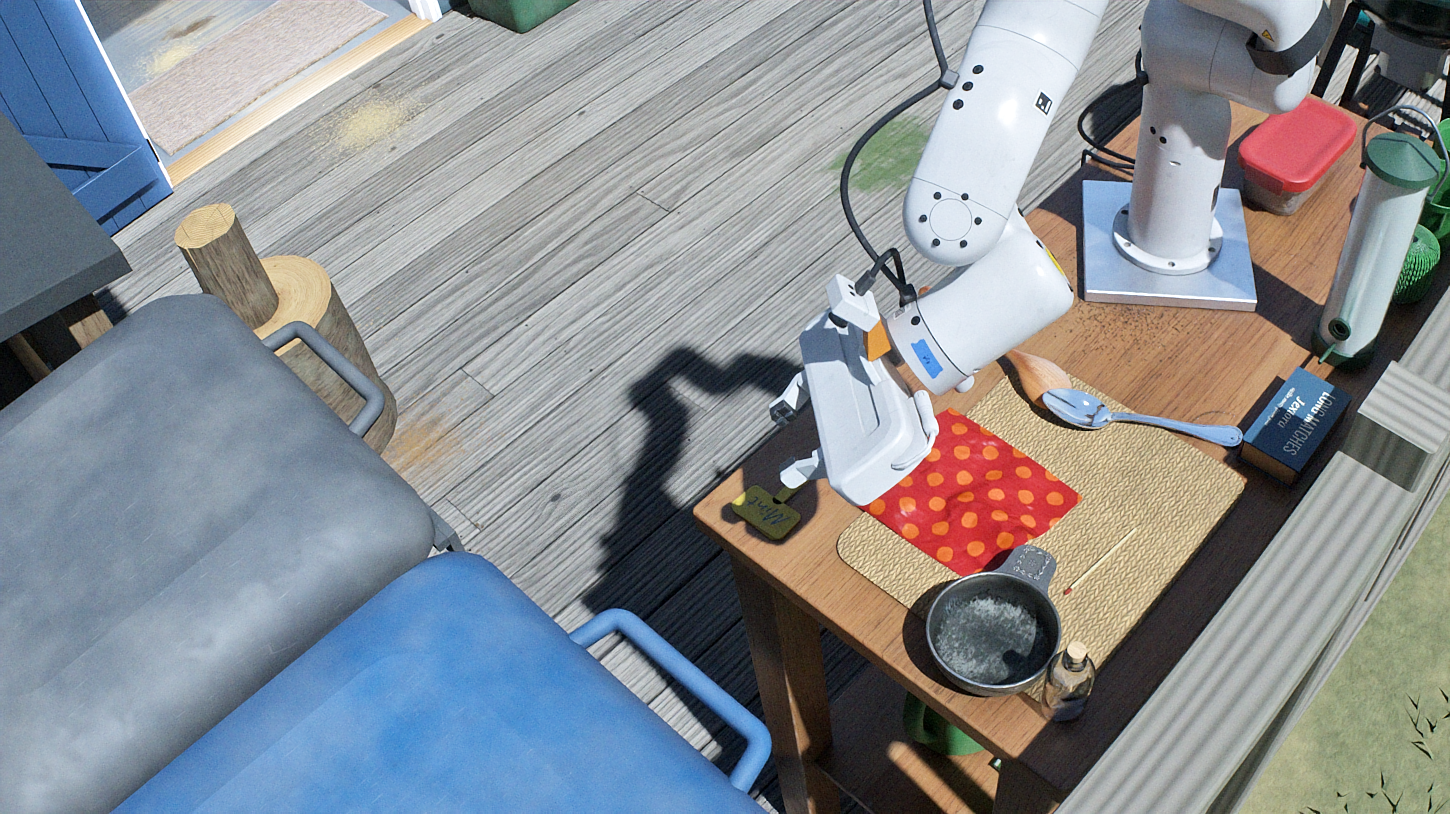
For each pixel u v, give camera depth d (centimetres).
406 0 364.9
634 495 228.2
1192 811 81.0
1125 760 84.4
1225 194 135.2
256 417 107.2
